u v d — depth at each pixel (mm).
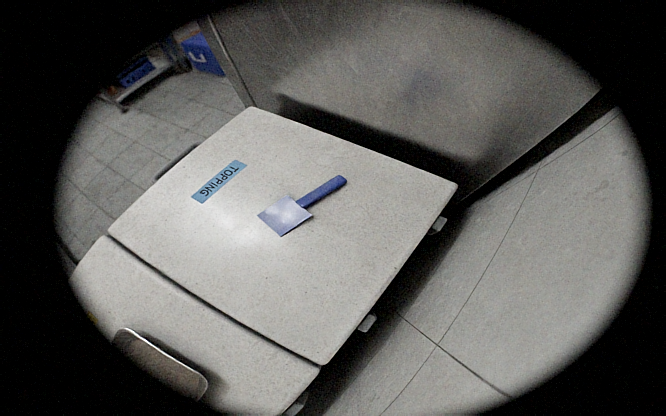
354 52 389
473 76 335
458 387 204
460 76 346
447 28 280
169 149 1638
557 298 186
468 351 241
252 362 412
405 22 297
